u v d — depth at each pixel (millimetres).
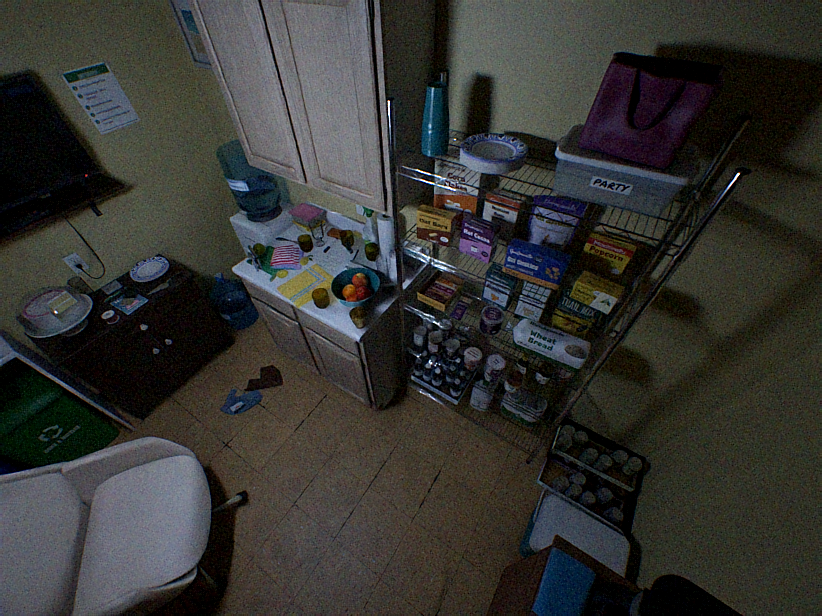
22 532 1254
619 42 934
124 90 1828
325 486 2016
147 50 1841
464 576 1724
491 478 2021
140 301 2008
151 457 1668
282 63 1231
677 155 894
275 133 1465
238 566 1775
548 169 1131
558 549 1043
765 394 1253
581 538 1534
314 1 1002
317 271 1876
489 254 1310
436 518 1894
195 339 2375
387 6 949
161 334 2152
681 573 1245
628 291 1351
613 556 1489
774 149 901
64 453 1997
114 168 1925
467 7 1074
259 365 2582
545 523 1576
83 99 1711
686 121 766
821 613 756
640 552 1571
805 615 786
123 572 1375
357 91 1114
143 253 2226
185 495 1576
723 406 1472
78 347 1801
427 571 1741
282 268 1909
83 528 1507
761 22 783
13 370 1909
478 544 1810
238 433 2240
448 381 2180
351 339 1658
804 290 1058
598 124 873
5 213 1624
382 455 2124
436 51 1206
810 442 981
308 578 1735
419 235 1446
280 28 1118
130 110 1881
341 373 2060
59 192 1742
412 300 1975
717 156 950
